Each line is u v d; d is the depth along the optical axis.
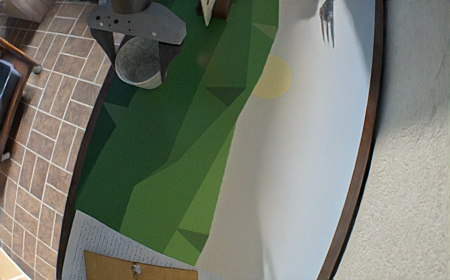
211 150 0.403
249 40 0.431
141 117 0.413
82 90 1.352
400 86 0.367
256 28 0.435
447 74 0.236
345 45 0.429
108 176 0.398
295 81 0.419
